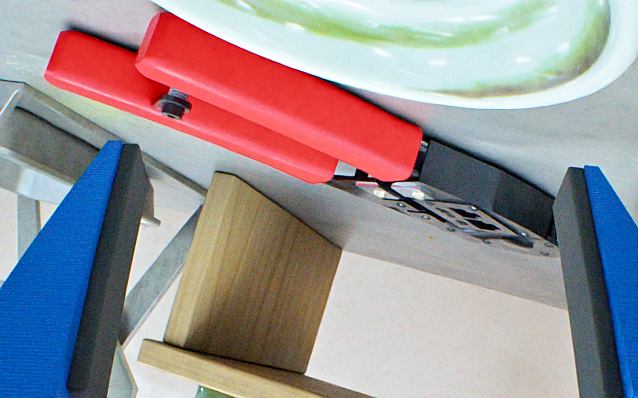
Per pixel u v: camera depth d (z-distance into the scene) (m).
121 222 0.081
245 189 0.431
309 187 0.398
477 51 0.143
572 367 0.650
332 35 0.153
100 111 0.349
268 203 0.461
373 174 0.252
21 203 0.587
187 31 0.198
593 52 0.116
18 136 0.378
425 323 0.688
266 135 0.268
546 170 0.251
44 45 0.261
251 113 0.219
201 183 0.478
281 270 0.506
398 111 0.238
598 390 0.077
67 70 0.232
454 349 0.677
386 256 0.563
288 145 0.272
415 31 0.147
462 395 0.671
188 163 0.423
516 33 0.134
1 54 0.285
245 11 0.148
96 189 0.081
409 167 0.245
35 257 0.076
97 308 0.075
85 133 0.386
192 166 0.429
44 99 0.339
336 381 0.714
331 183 0.293
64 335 0.071
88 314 0.075
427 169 0.252
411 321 0.692
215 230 0.418
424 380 0.684
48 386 0.068
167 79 0.205
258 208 0.452
